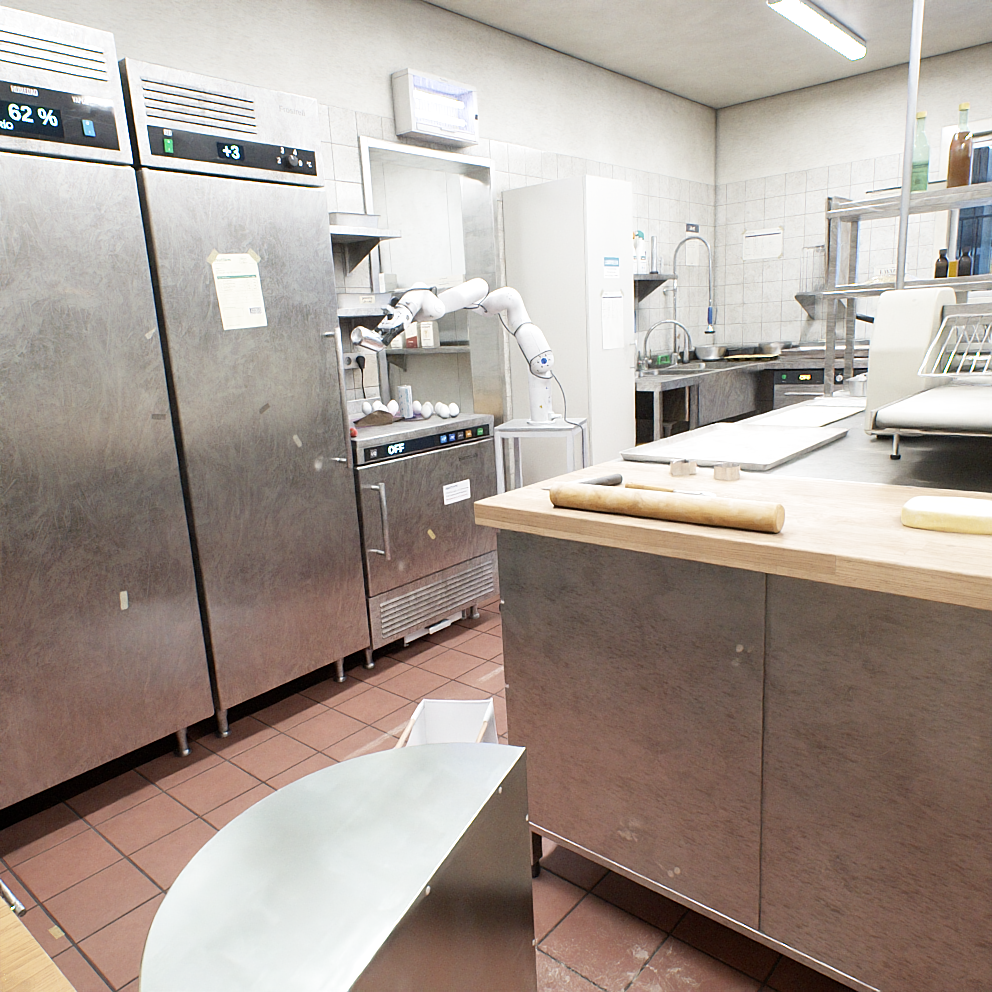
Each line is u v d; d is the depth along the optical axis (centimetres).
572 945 161.3
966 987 119.1
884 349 204.7
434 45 373.0
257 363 236.6
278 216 236.9
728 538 127.5
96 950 167.8
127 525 211.9
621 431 433.6
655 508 139.7
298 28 317.5
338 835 71.5
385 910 62.0
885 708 118.4
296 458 250.7
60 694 203.5
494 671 289.5
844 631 120.1
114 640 212.5
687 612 137.7
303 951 58.4
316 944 59.0
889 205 283.7
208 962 58.0
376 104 350.8
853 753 123.1
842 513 138.6
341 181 340.6
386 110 355.3
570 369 412.5
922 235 518.7
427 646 315.8
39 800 224.4
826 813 128.2
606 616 149.8
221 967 57.4
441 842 69.7
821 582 118.8
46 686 200.7
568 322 407.4
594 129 476.8
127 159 202.6
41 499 195.1
